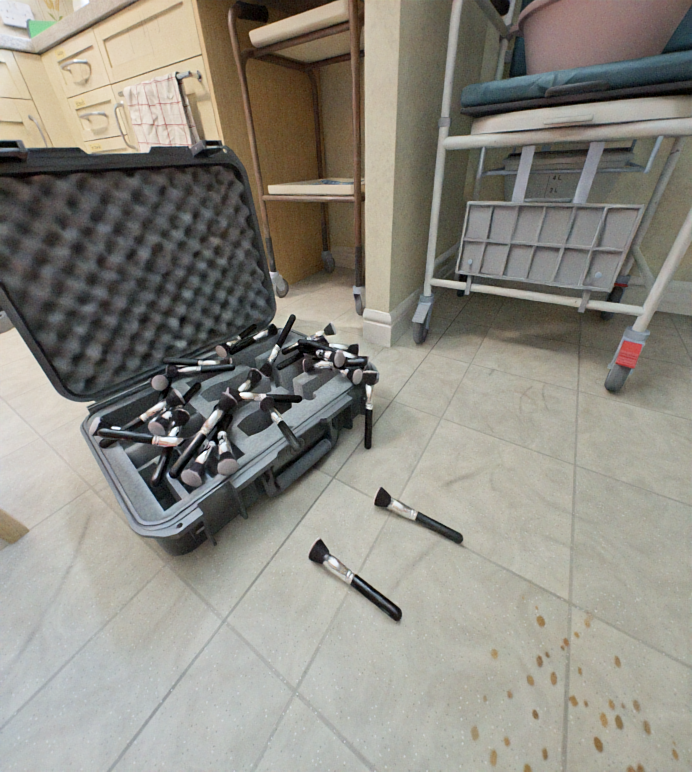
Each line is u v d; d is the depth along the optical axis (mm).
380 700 329
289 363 693
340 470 574
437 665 349
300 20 811
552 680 334
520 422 655
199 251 692
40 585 436
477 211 748
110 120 1288
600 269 663
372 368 677
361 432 652
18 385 859
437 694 330
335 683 341
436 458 587
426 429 650
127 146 1243
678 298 1016
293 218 1368
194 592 420
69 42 1197
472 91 634
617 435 613
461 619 383
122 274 611
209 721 322
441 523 466
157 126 1084
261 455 487
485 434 631
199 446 480
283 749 304
